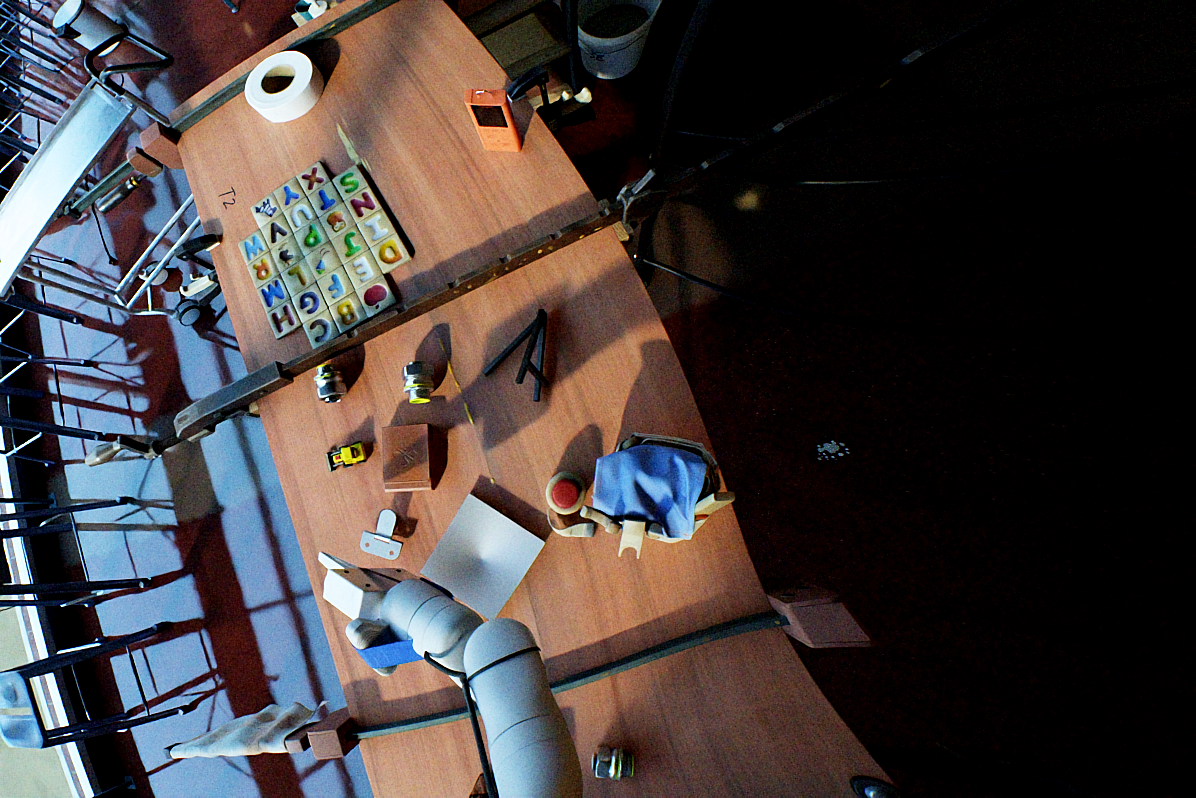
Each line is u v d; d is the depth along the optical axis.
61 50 3.511
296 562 2.140
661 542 0.650
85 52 3.320
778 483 1.259
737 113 1.375
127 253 2.787
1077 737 1.038
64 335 2.984
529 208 0.795
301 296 0.994
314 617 2.077
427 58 0.899
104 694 2.617
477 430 0.821
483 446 0.814
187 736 2.330
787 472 1.249
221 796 2.204
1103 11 1.128
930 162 1.181
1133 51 1.104
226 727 1.082
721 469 1.358
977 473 1.094
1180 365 1.028
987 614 1.077
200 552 2.378
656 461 0.588
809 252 1.261
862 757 0.511
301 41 1.014
